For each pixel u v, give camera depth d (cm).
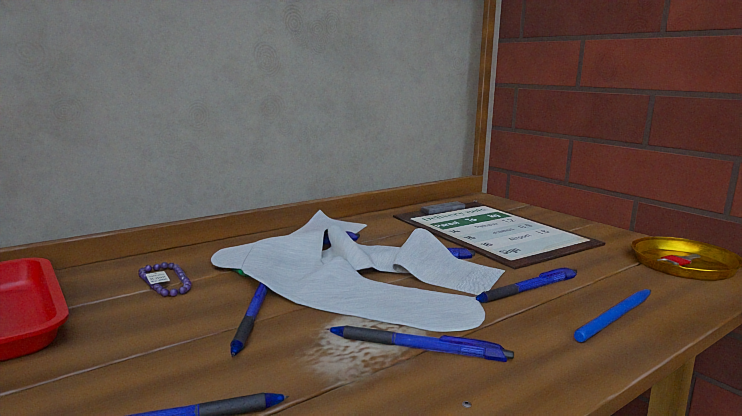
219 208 66.6
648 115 71.7
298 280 50.3
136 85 57.6
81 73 54.2
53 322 37.4
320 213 70.7
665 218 71.9
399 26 77.1
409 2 77.2
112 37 55.2
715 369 69.5
